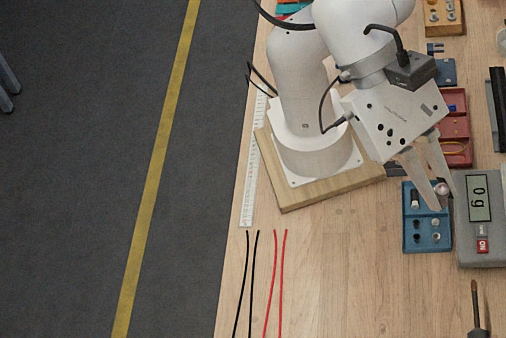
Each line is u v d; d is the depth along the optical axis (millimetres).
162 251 2315
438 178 923
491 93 1259
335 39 828
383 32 827
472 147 1202
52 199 2548
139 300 2221
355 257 1124
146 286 2247
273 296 1113
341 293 1091
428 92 882
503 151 1169
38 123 2806
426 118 884
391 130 867
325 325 1065
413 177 906
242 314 1105
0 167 2705
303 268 1131
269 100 1234
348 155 1204
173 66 2834
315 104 1102
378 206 1171
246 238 1184
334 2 810
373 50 824
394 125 868
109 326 2186
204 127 2602
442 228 1118
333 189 1188
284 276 1130
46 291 2313
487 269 1062
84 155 2645
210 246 2289
